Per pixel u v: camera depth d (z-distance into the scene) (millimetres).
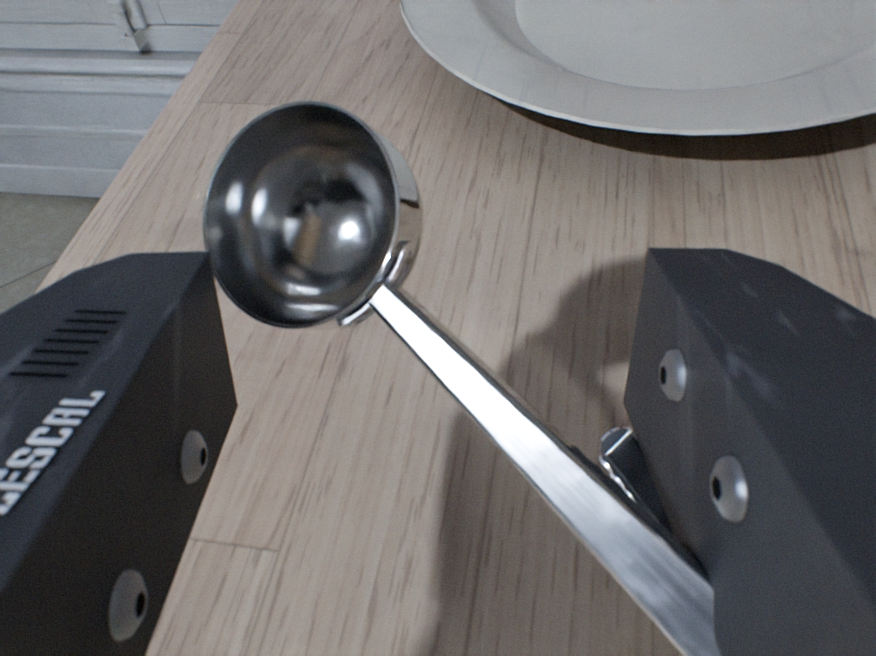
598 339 178
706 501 75
